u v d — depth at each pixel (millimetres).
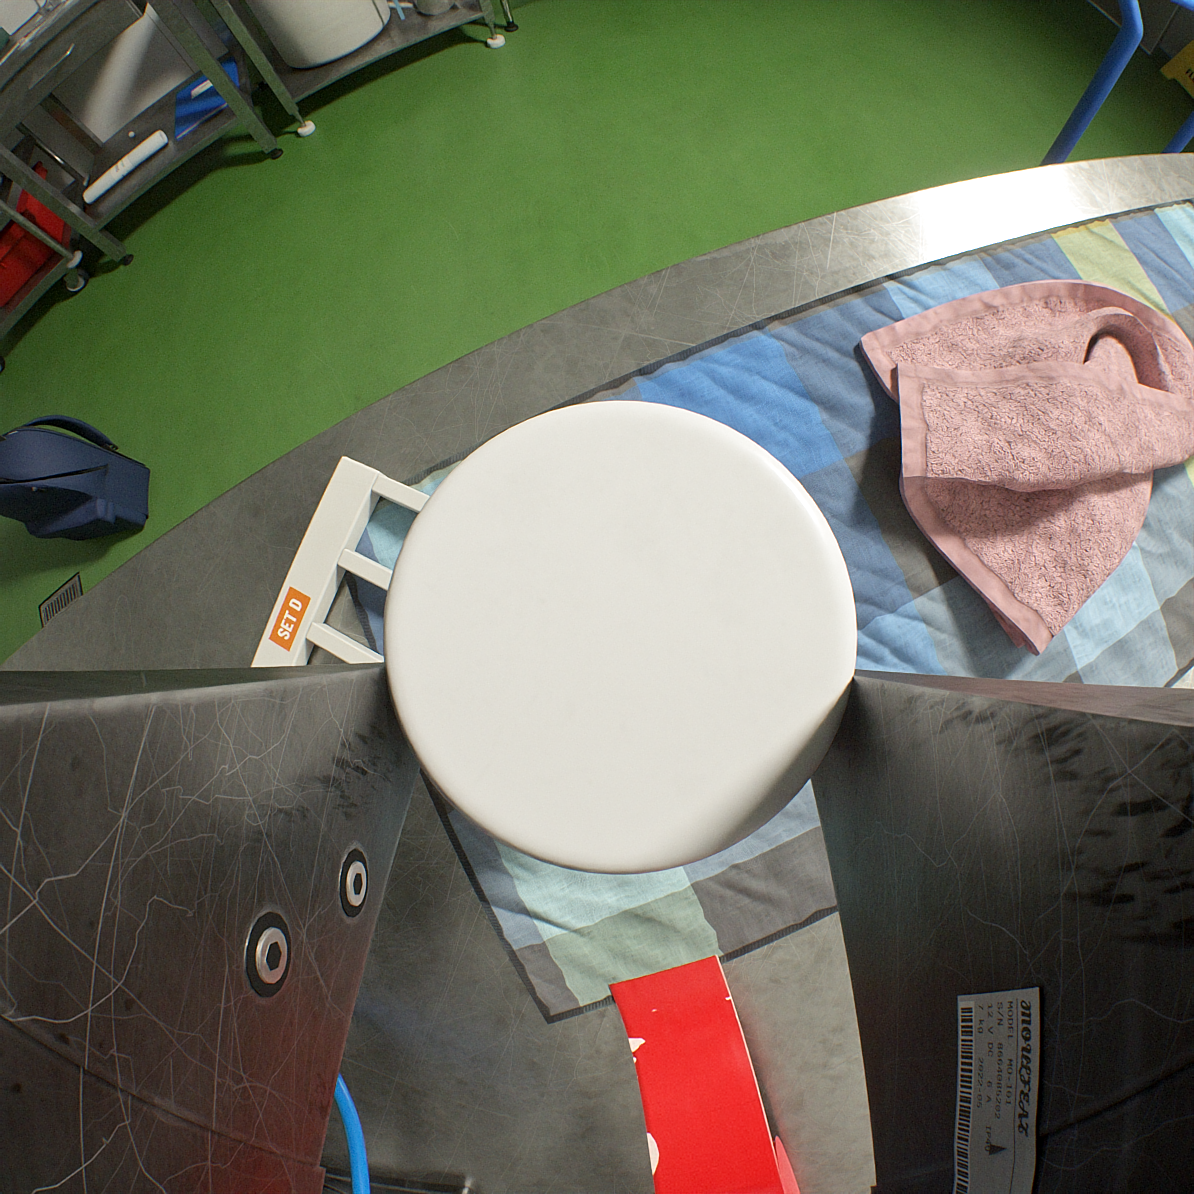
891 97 1236
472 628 80
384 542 280
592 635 78
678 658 77
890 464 262
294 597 268
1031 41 1235
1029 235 268
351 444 288
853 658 76
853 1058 232
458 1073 248
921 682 61
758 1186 159
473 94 1344
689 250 1223
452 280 1267
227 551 289
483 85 1346
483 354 287
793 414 269
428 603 81
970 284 268
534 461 82
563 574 80
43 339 1433
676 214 1237
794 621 76
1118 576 244
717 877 250
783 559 77
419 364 1248
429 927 259
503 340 287
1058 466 218
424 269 1278
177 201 1424
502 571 80
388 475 284
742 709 76
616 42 1330
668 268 284
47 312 1450
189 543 293
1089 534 226
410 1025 254
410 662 80
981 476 228
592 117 1295
